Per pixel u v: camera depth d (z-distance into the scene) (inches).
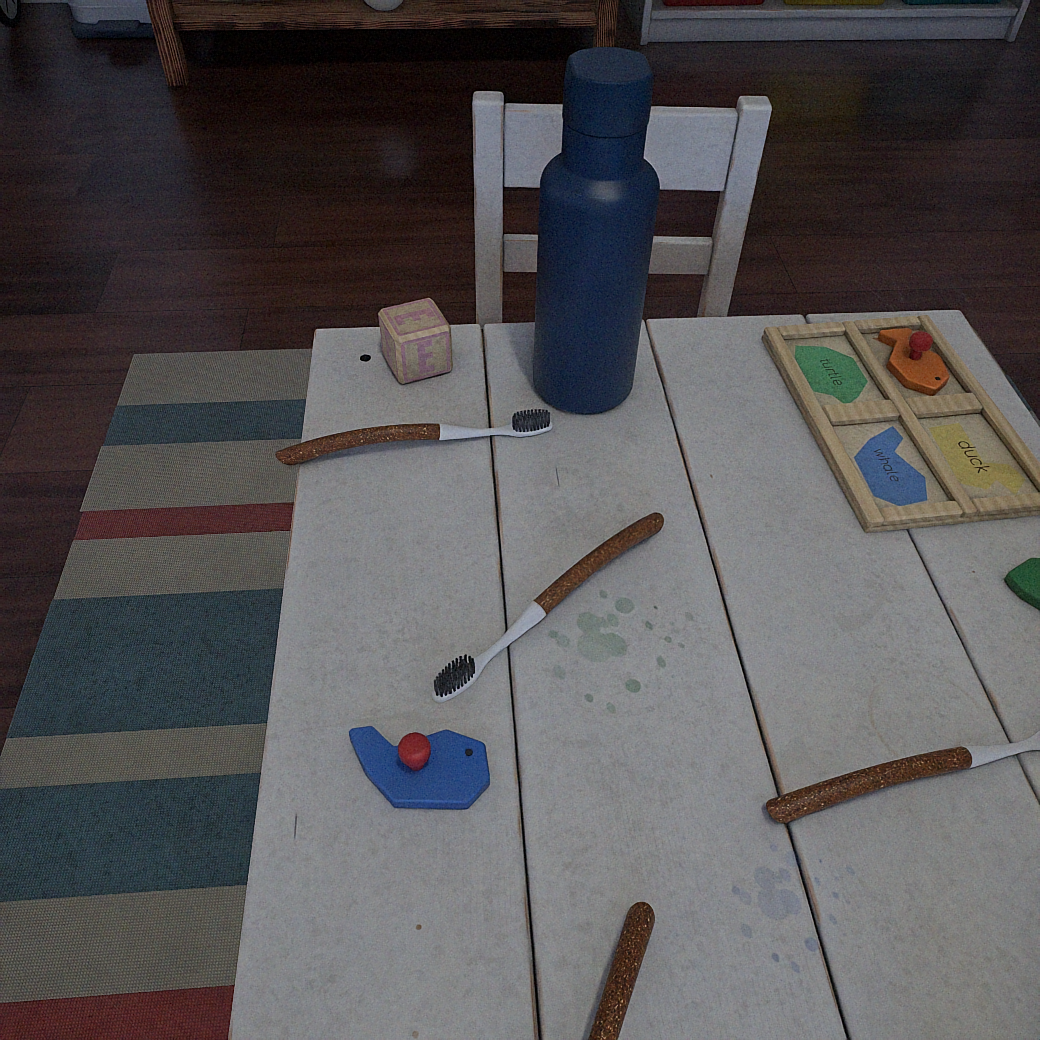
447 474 23.94
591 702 19.43
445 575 21.67
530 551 22.22
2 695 40.96
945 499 23.40
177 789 38.01
